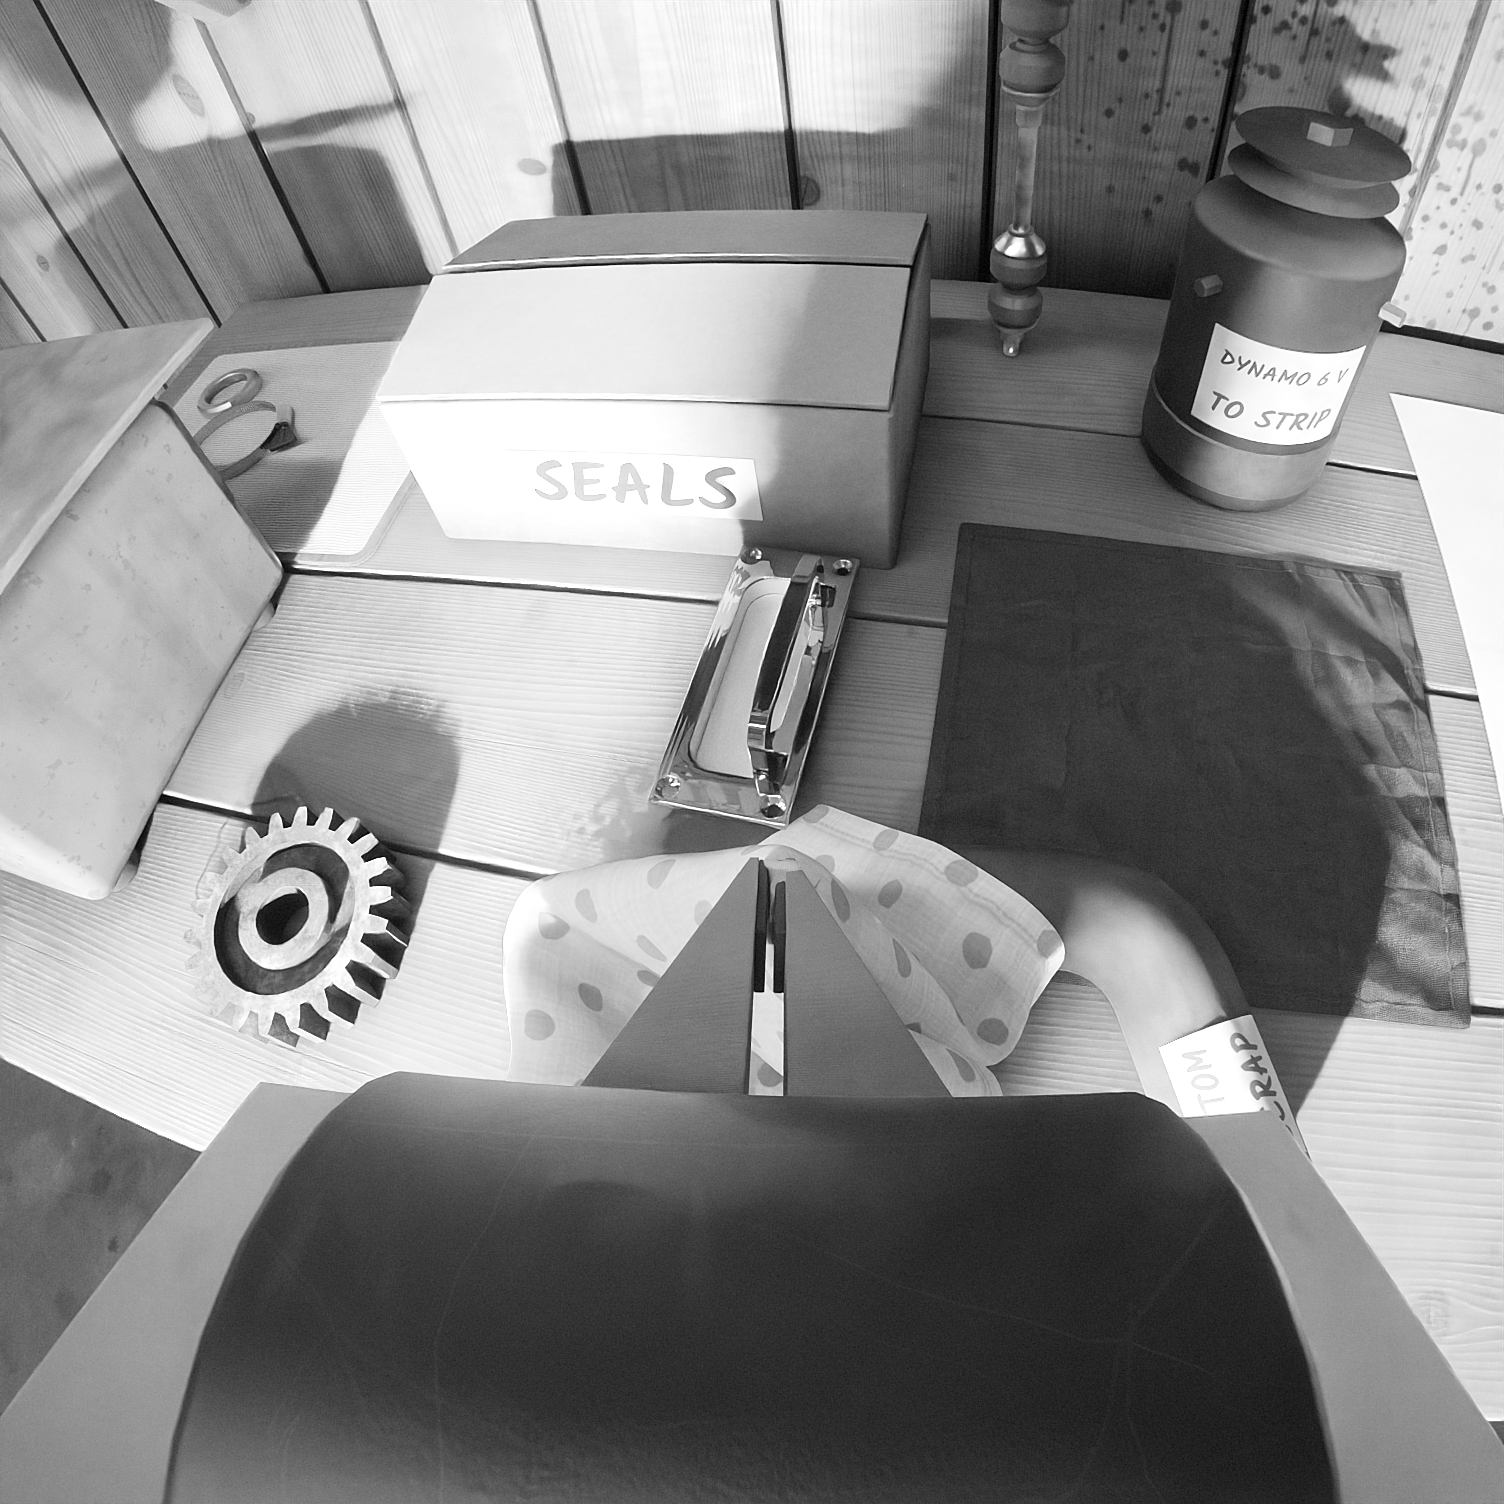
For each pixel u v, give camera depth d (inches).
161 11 20.08
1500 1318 9.84
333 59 21.32
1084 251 22.68
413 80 21.73
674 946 9.47
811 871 7.37
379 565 20.03
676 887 9.12
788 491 16.82
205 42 20.97
